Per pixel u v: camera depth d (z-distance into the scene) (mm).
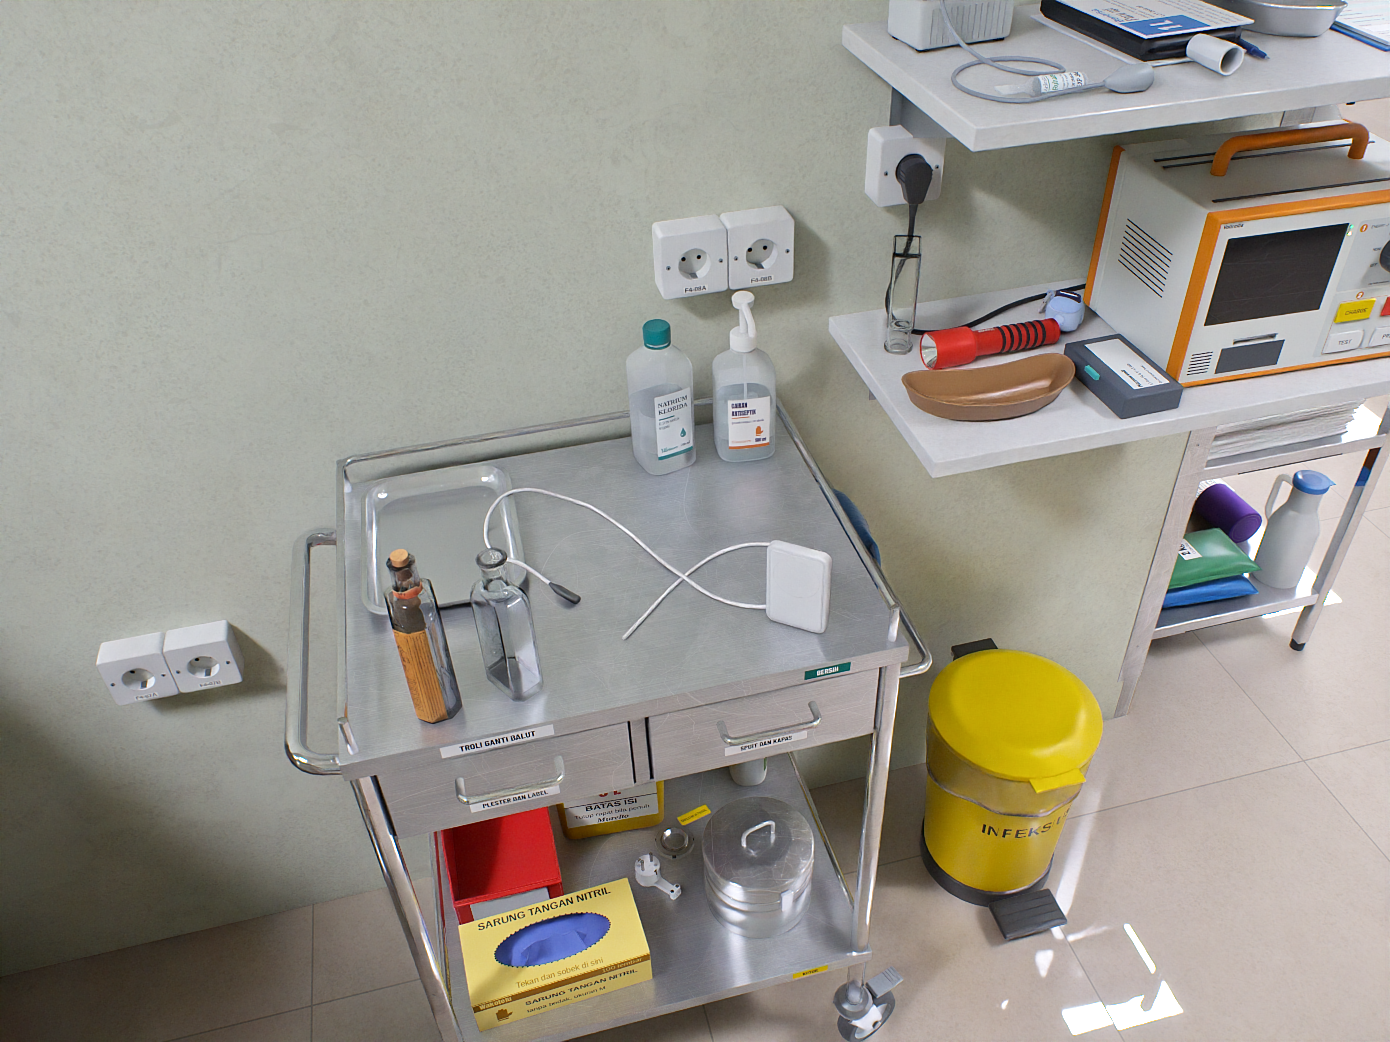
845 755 2053
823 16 1232
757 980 1514
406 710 1120
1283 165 1279
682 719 1154
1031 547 1838
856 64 1274
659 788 1651
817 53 1255
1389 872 1916
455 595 1249
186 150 1153
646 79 1226
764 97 1271
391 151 1205
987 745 1663
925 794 2071
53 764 1601
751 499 1369
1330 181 1241
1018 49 1154
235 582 1490
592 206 1298
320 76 1142
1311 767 2091
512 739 1106
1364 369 1330
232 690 1601
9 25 1049
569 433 1479
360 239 1254
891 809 2047
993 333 1354
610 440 1476
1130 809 2031
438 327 1342
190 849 1776
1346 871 1920
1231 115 1042
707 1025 1745
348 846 1865
